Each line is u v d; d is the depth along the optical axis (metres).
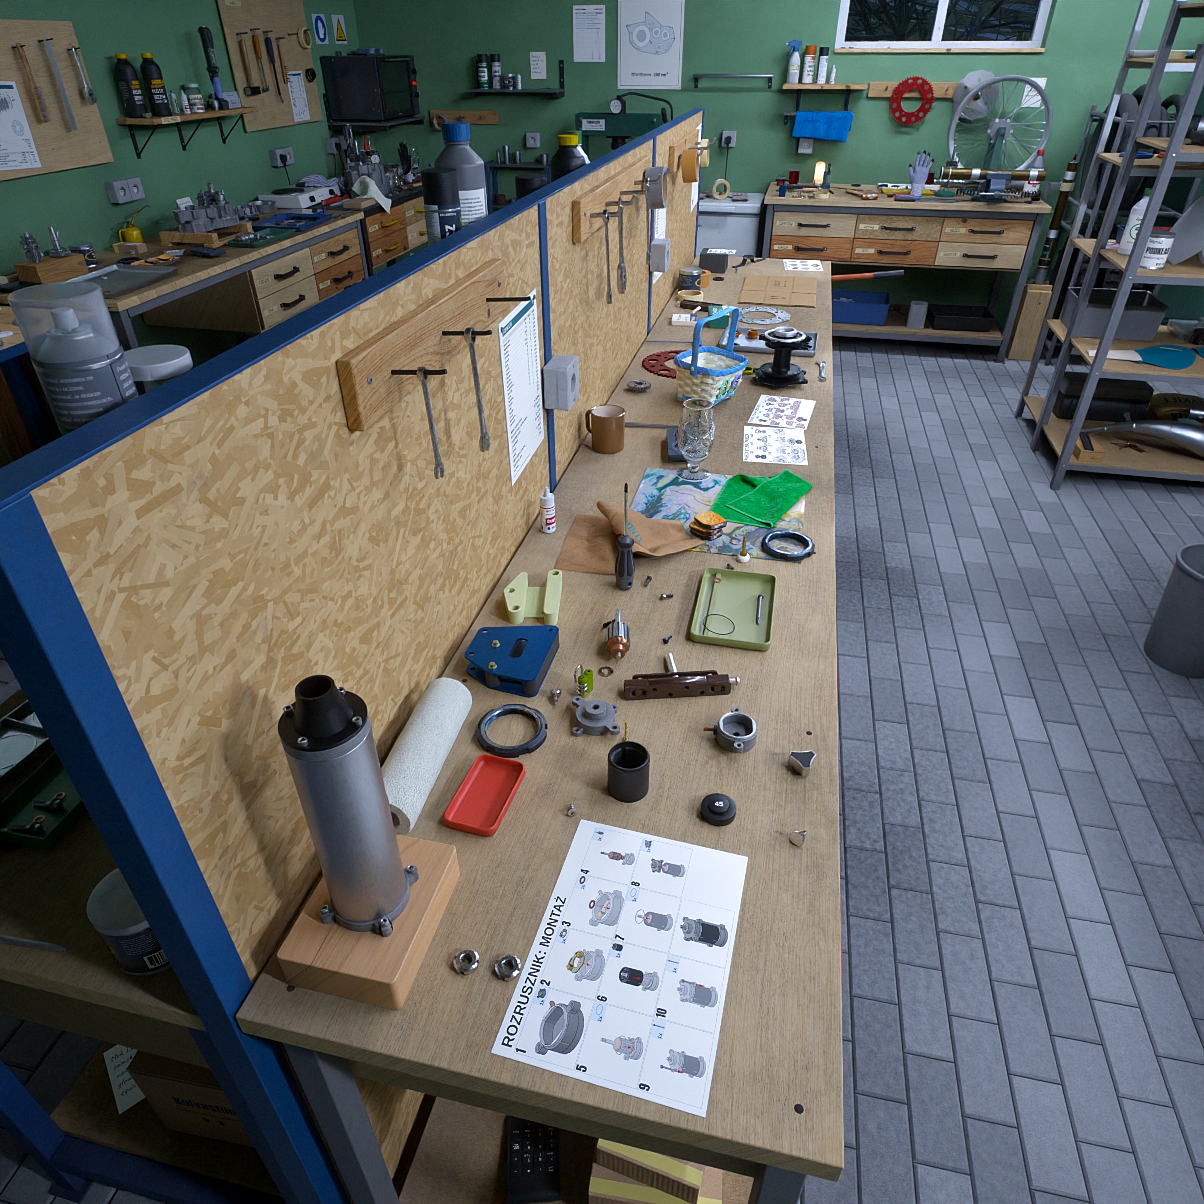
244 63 4.401
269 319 3.881
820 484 1.784
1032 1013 1.702
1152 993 1.738
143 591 0.631
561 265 1.632
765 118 5.250
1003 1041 1.658
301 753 0.693
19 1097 1.285
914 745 2.350
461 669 1.263
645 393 2.246
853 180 5.332
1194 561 2.610
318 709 0.692
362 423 0.892
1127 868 2.000
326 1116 0.963
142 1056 1.278
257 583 0.774
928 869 2.004
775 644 1.313
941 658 2.680
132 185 3.772
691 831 1.003
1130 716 2.447
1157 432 3.563
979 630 2.807
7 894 0.955
